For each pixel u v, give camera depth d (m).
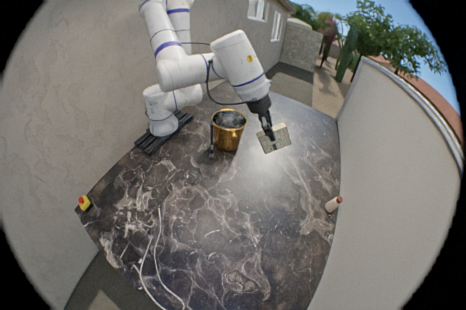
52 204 0.512
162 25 0.380
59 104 0.466
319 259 0.510
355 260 0.323
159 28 0.376
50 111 0.419
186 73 0.387
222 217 0.664
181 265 0.499
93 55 0.538
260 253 0.554
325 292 0.339
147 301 0.774
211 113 1.186
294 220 0.658
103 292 0.676
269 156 0.926
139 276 0.428
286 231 0.622
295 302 0.376
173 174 0.800
